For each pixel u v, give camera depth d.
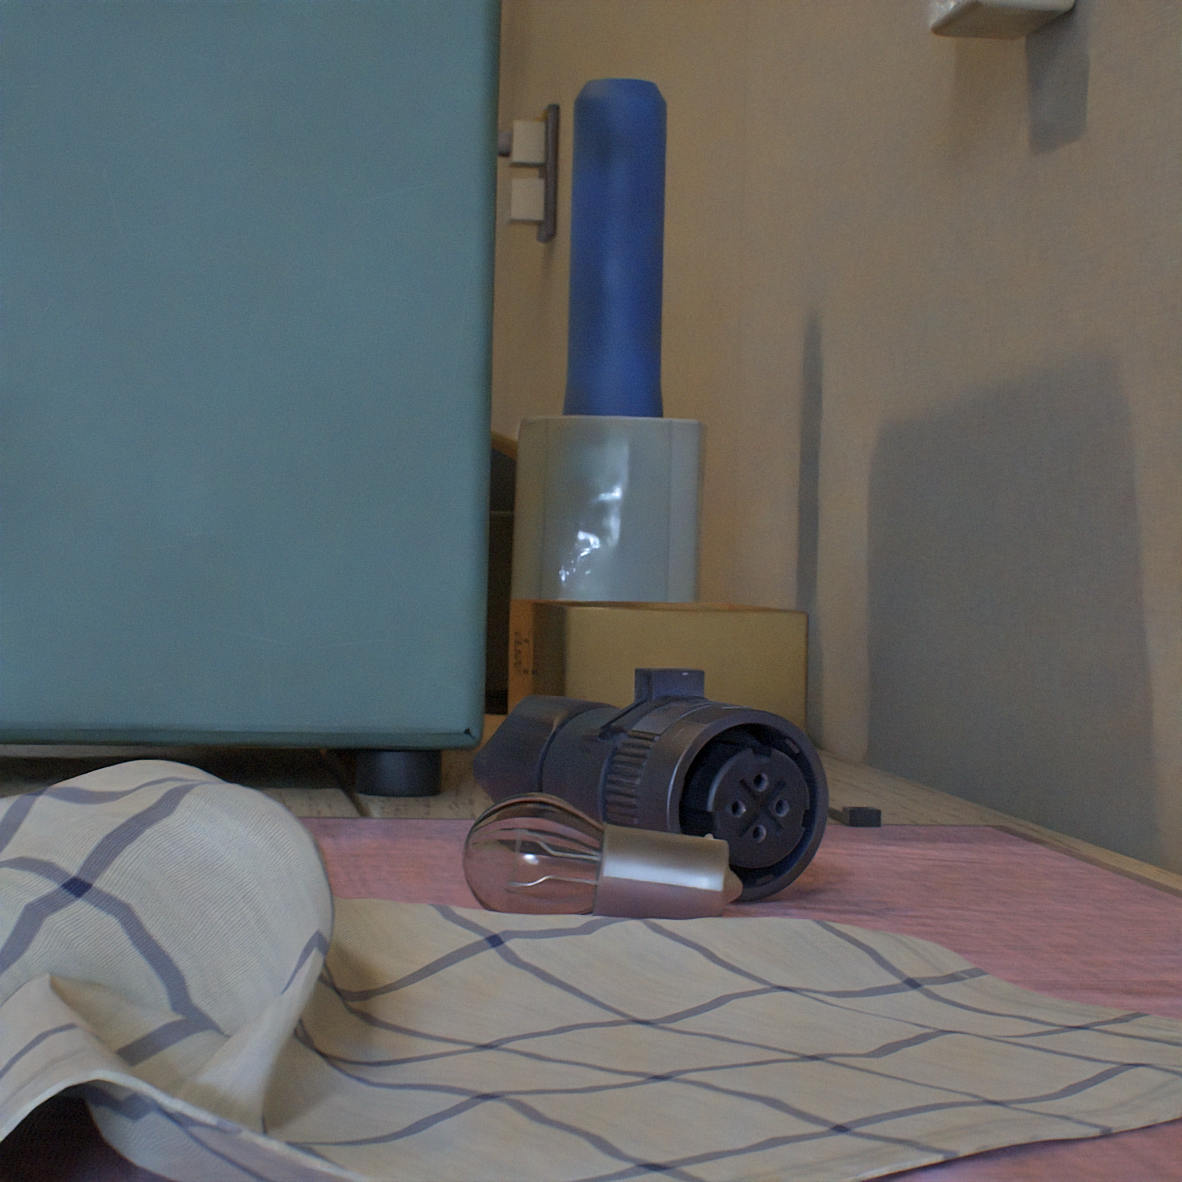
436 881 0.605
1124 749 0.746
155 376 0.784
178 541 0.786
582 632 0.953
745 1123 0.348
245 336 0.788
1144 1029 0.432
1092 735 0.773
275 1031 0.333
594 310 1.104
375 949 0.427
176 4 0.783
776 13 1.210
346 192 0.792
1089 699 0.776
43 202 0.779
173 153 0.784
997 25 0.824
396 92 0.793
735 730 0.590
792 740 0.583
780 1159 0.333
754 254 1.245
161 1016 0.339
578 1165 0.327
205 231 0.786
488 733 1.071
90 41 0.780
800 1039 0.404
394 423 0.795
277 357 0.789
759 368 1.229
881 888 0.613
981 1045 0.402
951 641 0.915
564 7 1.895
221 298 0.787
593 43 1.755
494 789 0.640
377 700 0.796
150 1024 0.338
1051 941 0.537
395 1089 0.357
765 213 1.223
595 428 1.088
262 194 0.788
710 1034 0.405
